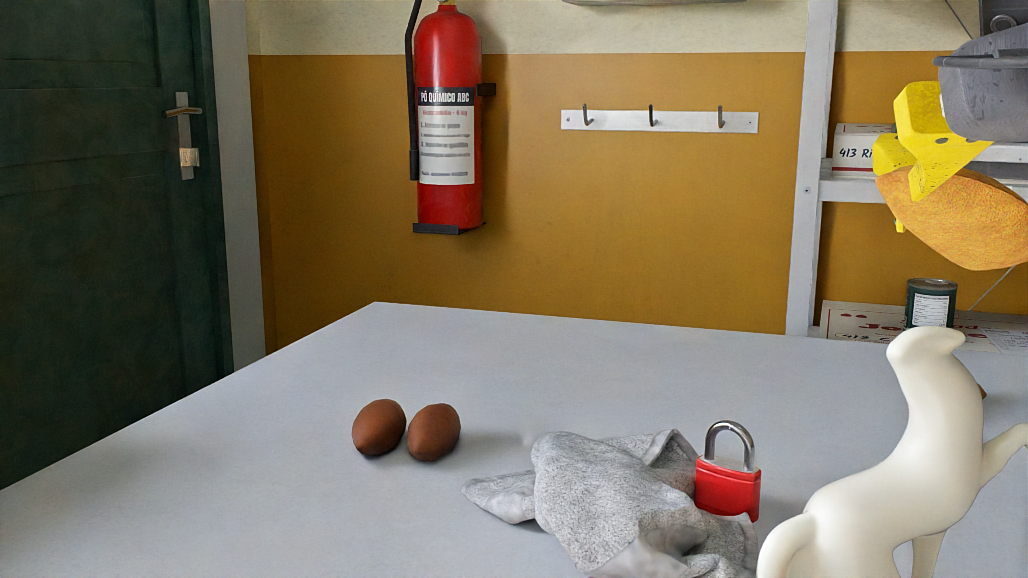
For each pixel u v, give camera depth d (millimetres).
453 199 1884
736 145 1814
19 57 1657
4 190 1651
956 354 1197
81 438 1863
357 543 711
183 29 2040
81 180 1815
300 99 2108
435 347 1222
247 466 850
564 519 660
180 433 928
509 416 975
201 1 2049
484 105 1967
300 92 2104
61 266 1781
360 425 861
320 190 2140
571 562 684
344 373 1115
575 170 1931
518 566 678
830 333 1505
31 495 793
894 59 1692
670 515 661
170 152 2030
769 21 1748
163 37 1983
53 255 1761
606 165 1907
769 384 1079
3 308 1665
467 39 1827
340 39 2044
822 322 1572
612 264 1947
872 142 1365
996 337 1482
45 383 1767
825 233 1794
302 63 2087
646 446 810
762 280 1852
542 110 1927
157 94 1979
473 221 1916
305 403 1013
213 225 2150
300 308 2225
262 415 977
